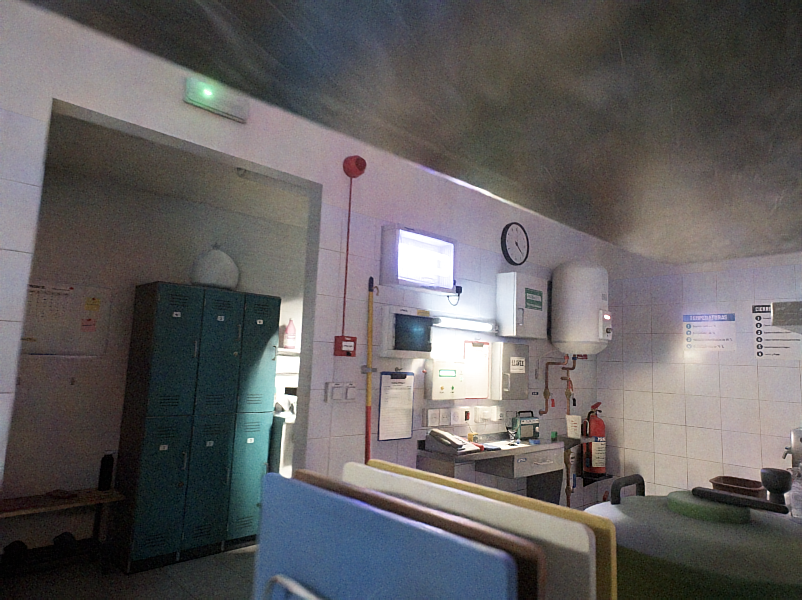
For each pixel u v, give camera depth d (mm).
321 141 2314
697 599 622
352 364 2360
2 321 1510
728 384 3331
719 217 397
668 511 754
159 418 3358
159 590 3036
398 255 2452
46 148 3123
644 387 3690
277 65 215
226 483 3591
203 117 1950
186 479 3452
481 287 3044
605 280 3327
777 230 426
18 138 1562
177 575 3245
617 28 184
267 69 218
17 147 1559
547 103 236
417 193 2718
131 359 3617
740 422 3264
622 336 3840
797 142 267
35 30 1609
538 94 229
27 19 1597
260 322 3879
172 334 3441
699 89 221
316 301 2246
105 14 189
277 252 4525
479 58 204
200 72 223
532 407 3334
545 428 3423
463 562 465
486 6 175
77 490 3395
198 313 3566
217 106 1939
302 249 4702
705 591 618
